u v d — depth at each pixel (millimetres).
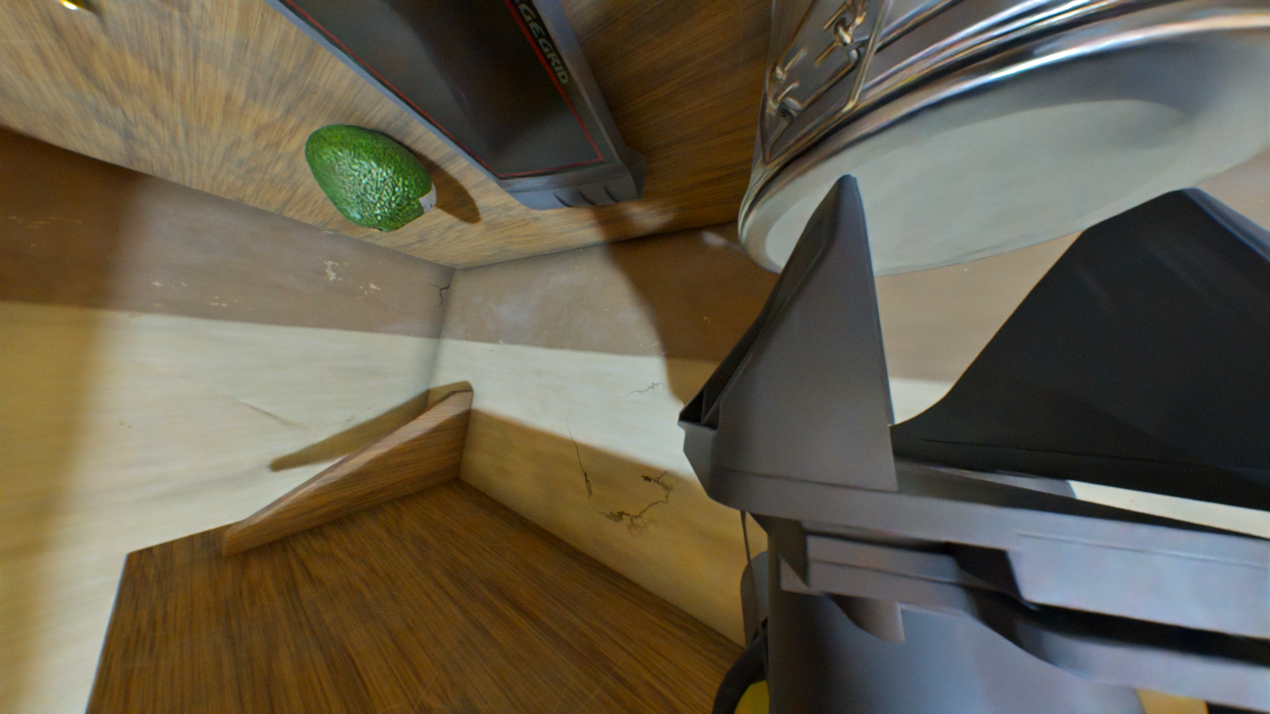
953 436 81
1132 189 57
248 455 367
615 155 157
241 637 201
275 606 225
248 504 371
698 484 259
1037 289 65
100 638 296
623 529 294
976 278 182
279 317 376
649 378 299
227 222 333
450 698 177
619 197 197
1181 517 137
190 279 317
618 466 306
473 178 233
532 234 338
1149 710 135
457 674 190
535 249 390
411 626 219
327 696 173
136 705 161
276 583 245
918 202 68
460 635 215
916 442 94
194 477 334
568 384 359
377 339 470
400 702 173
